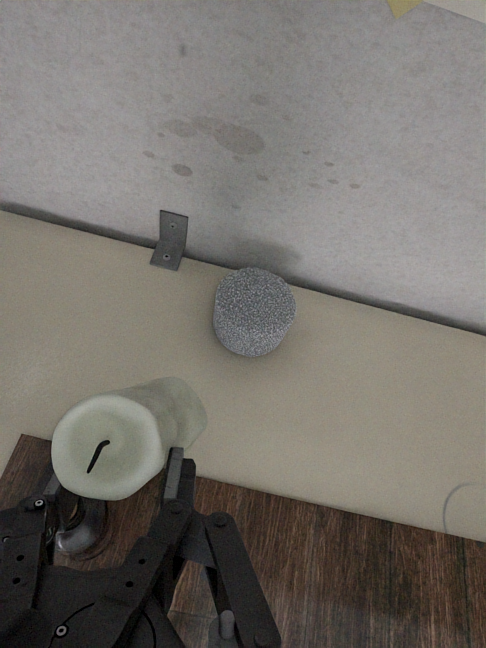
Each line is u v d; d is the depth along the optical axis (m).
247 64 0.295
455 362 0.437
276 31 0.274
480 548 0.341
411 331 0.448
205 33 0.283
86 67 0.316
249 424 0.366
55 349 0.371
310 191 0.371
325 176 0.356
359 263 0.431
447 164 0.327
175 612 0.285
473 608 0.317
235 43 0.285
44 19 0.293
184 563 0.179
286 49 0.282
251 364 0.396
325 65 0.286
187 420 0.255
